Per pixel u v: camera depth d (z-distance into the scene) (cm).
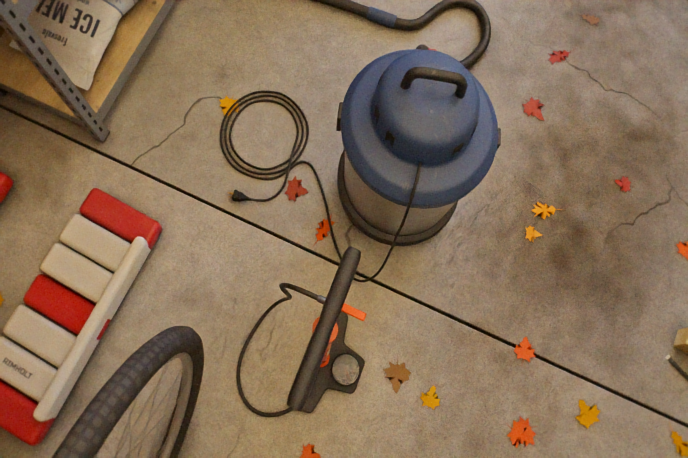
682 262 146.0
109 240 131.6
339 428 127.4
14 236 138.1
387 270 140.7
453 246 143.9
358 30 165.0
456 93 99.3
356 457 125.5
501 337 136.5
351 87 113.1
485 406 130.9
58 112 141.5
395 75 101.8
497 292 140.3
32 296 127.3
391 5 168.9
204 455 123.8
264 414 126.3
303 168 148.9
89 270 128.9
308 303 136.8
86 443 65.7
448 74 94.9
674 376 135.7
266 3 166.5
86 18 140.4
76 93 128.3
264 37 162.3
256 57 159.8
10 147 146.2
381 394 130.5
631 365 136.0
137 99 153.1
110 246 131.2
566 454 128.2
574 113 159.5
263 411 127.7
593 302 140.8
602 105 161.0
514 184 150.7
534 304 139.8
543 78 163.1
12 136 147.3
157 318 133.4
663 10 174.7
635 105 161.8
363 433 127.4
